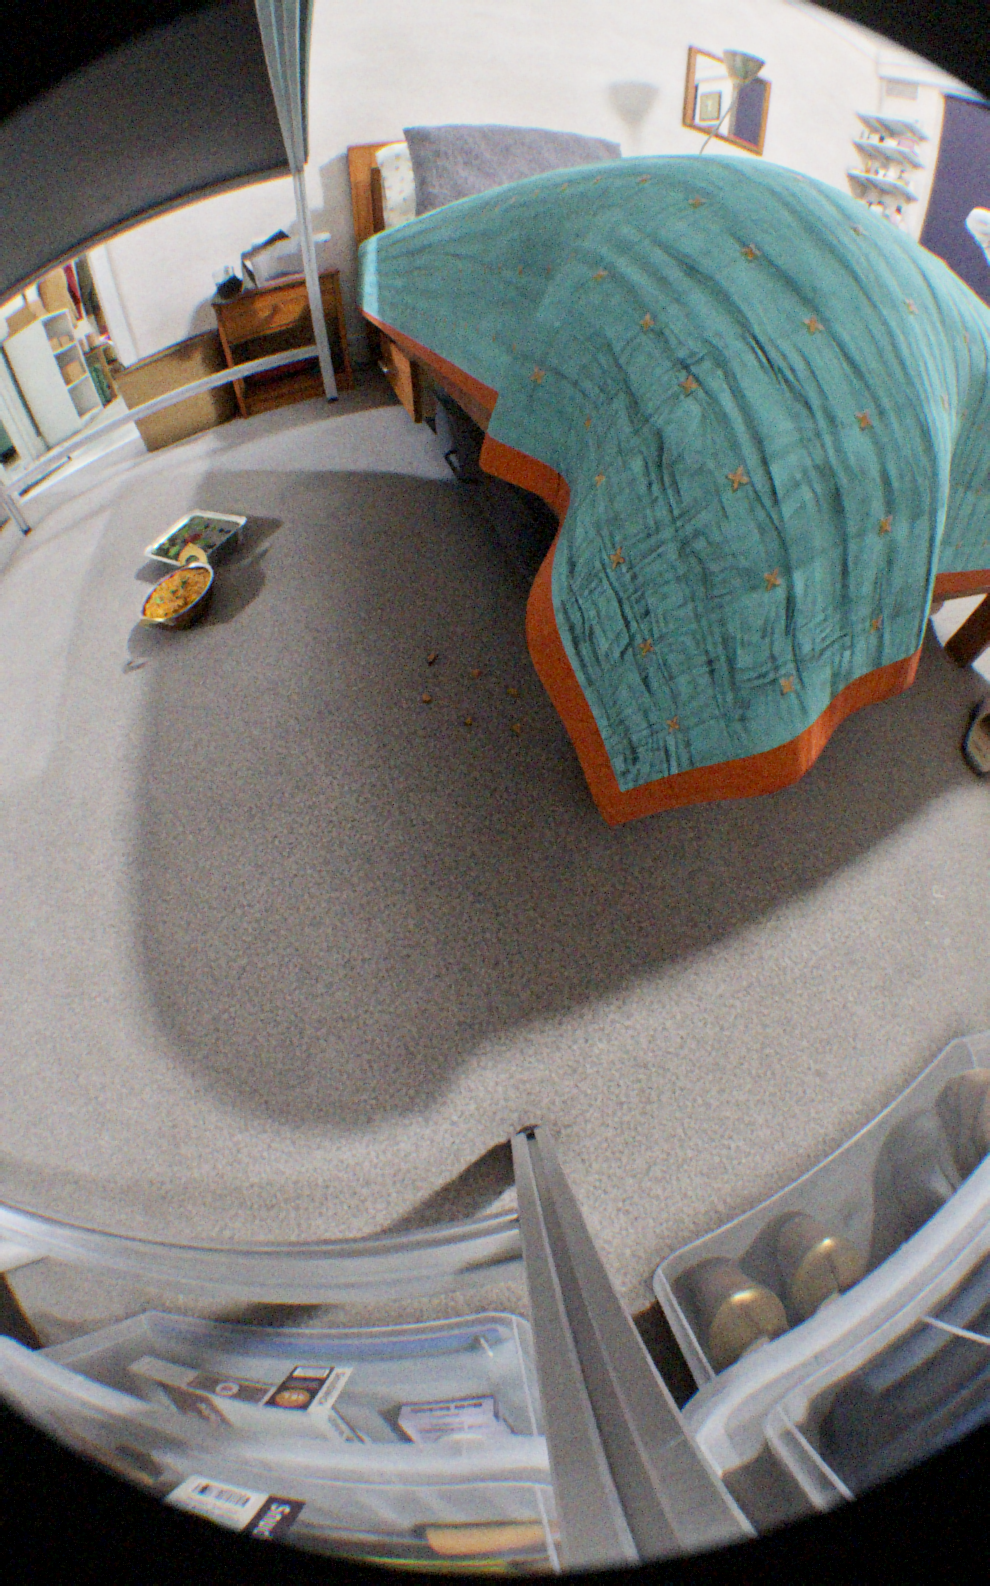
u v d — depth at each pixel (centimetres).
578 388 17.1
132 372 83.3
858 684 17.0
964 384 9.8
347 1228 29.2
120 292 69.2
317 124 41.2
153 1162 29.3
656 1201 31.3
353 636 64.0
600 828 50.9
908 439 10.1
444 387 60.1
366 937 44.7
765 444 12.0
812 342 9.8
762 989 42.0
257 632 64.8
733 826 51.1
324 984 42.1
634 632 18.5
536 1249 14.1
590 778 24.8
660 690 19.5
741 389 11.7
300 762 54.1
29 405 124.1
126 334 85.0
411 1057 39.0
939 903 45.2
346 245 94.2
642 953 44.4
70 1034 34.9
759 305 10.0
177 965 41.4
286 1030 39.4
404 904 46.5
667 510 15.0
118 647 64.5
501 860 49.0
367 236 90.1
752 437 12.1
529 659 62.2
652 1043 39.8
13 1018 33.8
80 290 125.8
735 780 19.1
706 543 14.7
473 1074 38.4
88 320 153.2
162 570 74.6
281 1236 27.6
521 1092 37.6
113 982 39.3
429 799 52.2
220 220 64.6
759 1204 29.8
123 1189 26.3
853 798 52.9
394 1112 36.2
